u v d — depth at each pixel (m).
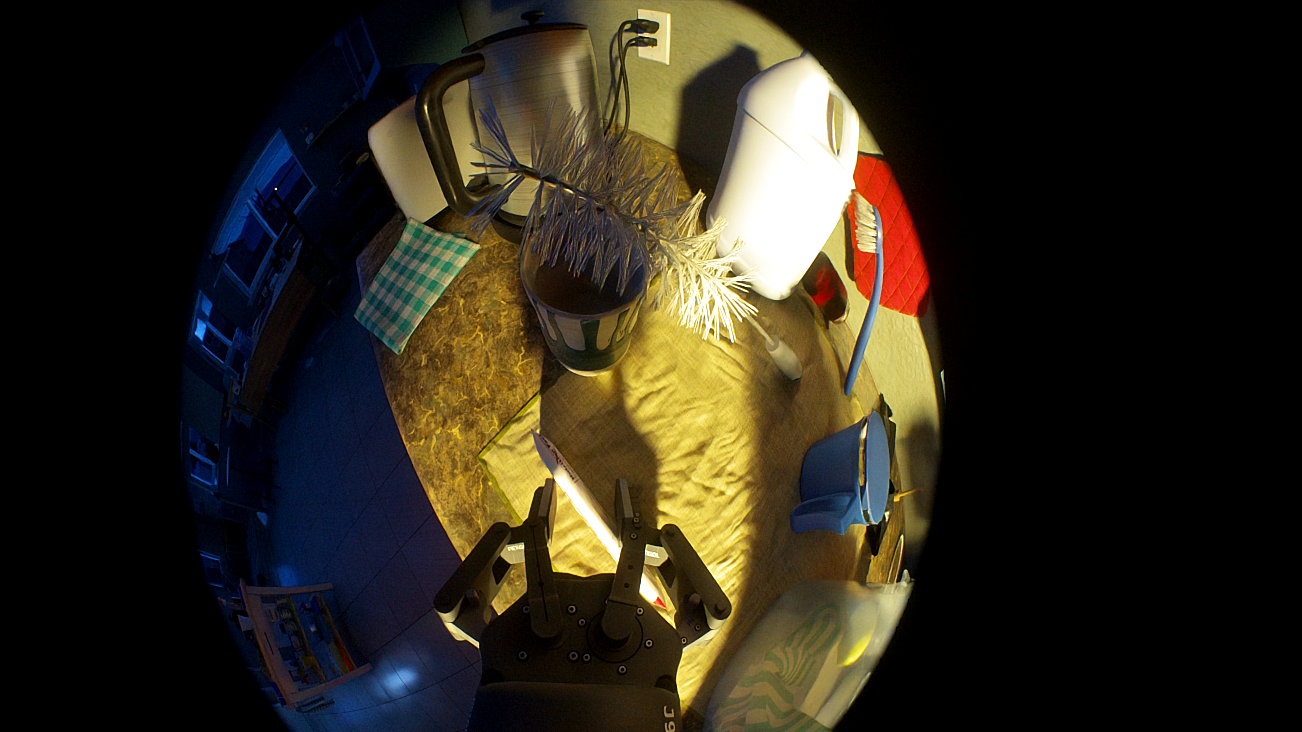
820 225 0.101
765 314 0.218
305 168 0.807
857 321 0.172
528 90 0.121
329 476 1.227
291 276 0.954
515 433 0.214
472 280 0.268
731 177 0.162
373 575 1.025
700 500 0.181
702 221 0.264
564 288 0.197
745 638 0.134
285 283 0.907
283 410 1.414
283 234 0.813
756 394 0.197
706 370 0.209
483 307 0.255
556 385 0.221
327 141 0.833
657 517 0.182
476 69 0.096
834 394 0.178
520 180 0.069
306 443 1.338
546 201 0.225
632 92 0.283
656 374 0.214
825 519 0.099
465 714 0.758
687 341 0.219
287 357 1.640
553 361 0.228
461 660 0.876
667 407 0.205
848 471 0.093
